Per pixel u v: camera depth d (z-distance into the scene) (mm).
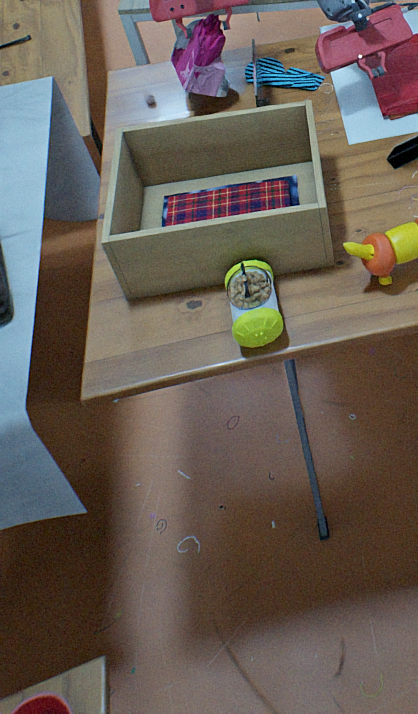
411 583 1730
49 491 1410
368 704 1603
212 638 1698
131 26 2071
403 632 1674
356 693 1615
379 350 2105
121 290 1399
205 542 1821
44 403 2094
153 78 1813
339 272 1383
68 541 1856
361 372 2065
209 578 1772
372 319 1311
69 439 2019
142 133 1468
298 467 1913
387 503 1841
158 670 1672
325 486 1877
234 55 1850
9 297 1395
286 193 1489
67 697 1254
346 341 1294
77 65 2339
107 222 1305
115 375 1284
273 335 1266
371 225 1451
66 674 1274
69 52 2388
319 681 1633
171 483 1917
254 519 1843
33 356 2194
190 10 1612
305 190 1518
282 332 1309
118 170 1394
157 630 1718
